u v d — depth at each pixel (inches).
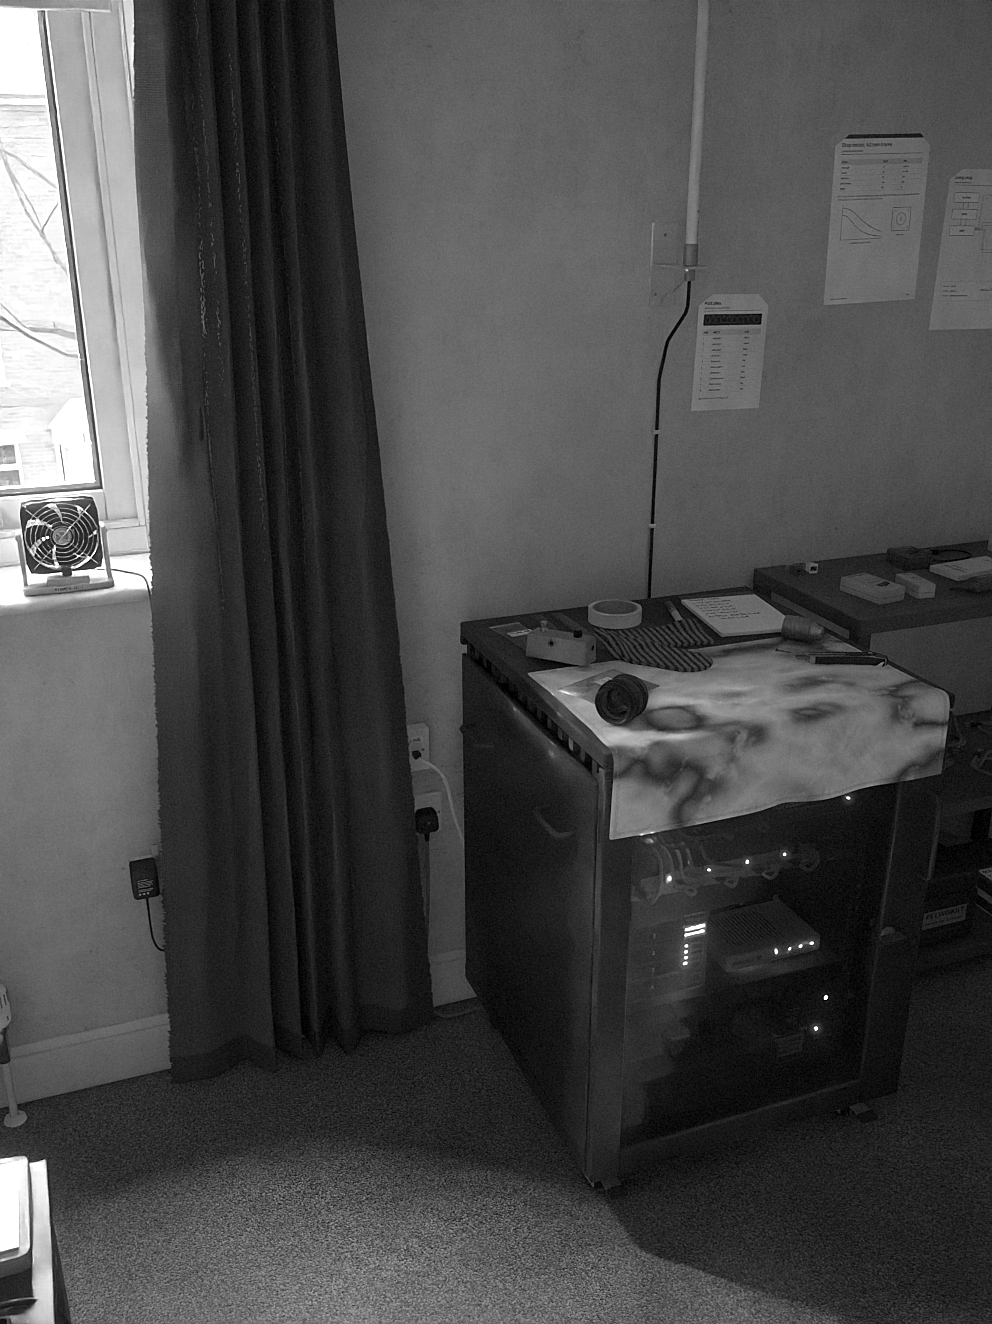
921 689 73.68
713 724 69.02
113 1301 73.29
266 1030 89.51
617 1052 73.35
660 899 75.47
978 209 92.87
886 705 71.50
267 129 69.14
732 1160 83.78
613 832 67.19
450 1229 78.29
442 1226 78.52
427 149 77.05
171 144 65.76
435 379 82.36
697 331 88.01
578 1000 74.14
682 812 68.40
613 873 68.52
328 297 72.80
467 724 85.67
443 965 98.75
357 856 89.46
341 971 89.63
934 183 90.79
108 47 75.78
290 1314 72.39
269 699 80.86
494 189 79.40
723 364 89.68
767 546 96.65
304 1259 76.13
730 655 79.35
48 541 78.20
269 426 75.01
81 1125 87.21
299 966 91.97
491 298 81.82
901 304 93.38
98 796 84.01
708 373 89.49
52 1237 41.25
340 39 73.09
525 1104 89.03
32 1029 88.31
